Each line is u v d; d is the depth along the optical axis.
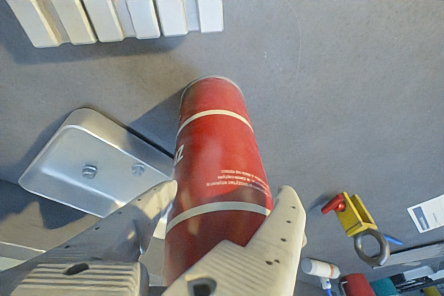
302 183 0.334
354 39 0.196
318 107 0.242
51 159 0.247
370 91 0.234
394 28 0.192
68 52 0.183
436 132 0.284
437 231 0.501
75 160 0.251
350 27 0.189
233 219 0.099
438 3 0.182
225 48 0.192
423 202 0.404
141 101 0.219
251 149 0.145
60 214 0.301
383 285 0.857
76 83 0.202
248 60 0.201
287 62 0.205
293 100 0.233
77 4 0.129
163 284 0.100
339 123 0.260
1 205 0.262
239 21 0.178
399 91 0.237
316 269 0.526
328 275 0.549
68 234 0.295
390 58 0.211
